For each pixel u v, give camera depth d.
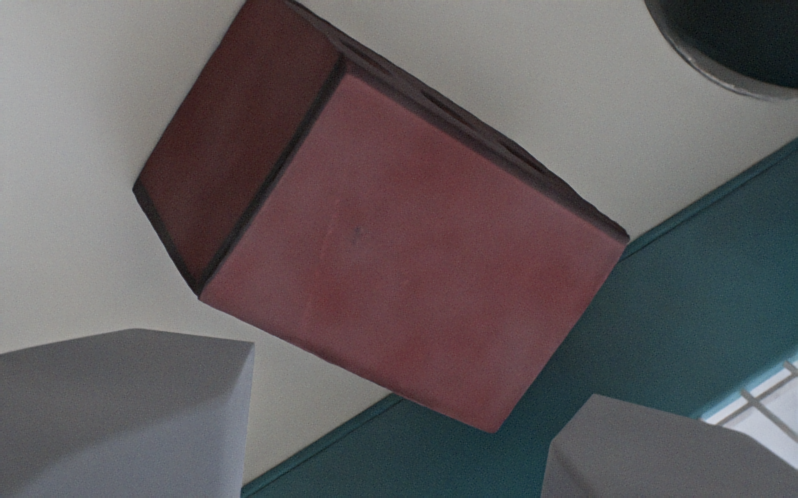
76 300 0.284
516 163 0.252
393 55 0.288
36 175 0.269
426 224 0.247
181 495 0.098
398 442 0.312
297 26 0.247
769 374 0.286
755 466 0.106
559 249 0.261
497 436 0.300
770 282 0.304
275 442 0.320
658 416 0.118
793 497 0.099
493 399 0.271
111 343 0.115
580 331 0.316
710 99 0.326
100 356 0.109
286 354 0.310
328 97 0.229
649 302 0.315
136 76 0.268
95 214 0.278
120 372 0.105
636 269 0.326
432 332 0.258
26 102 0.262
